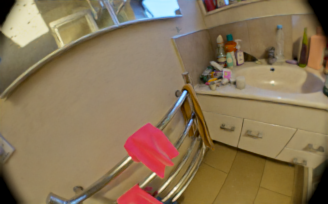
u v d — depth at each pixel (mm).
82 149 227
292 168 345
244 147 518
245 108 385
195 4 518
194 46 522
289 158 274
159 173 196
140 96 346
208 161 851
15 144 90
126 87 307
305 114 167
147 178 247
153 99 386
